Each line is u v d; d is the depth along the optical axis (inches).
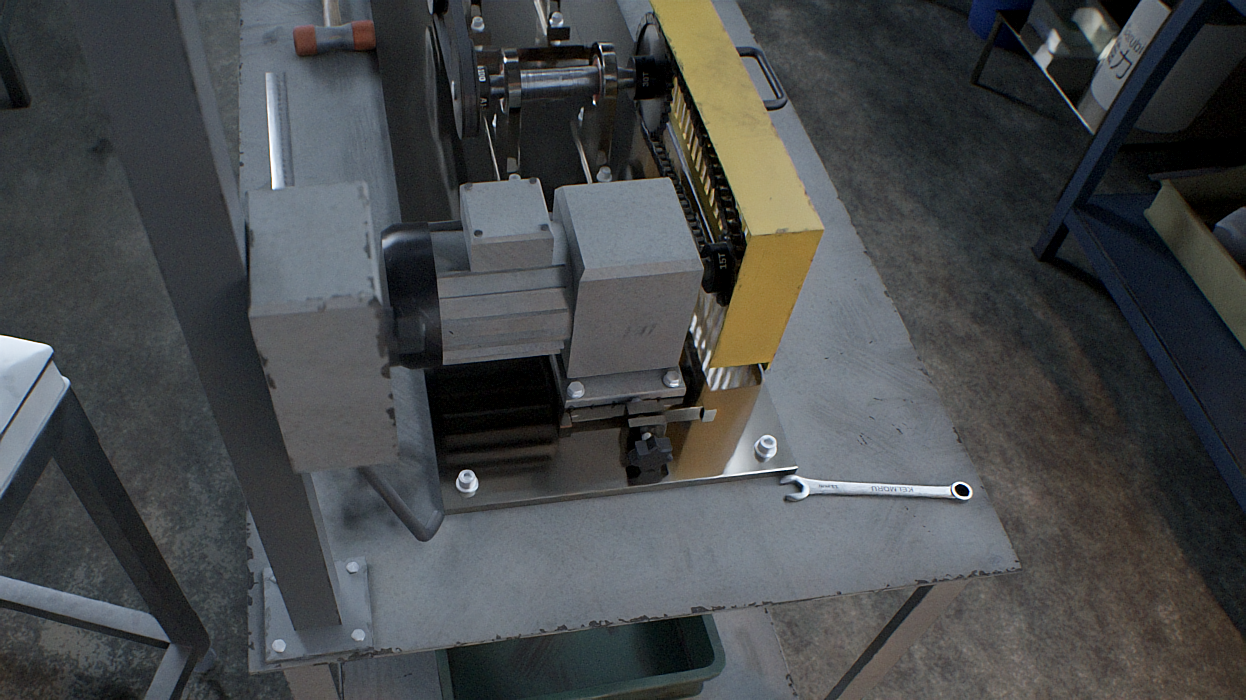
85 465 44.92
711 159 36.62
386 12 51.75
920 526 35.97
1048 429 79.39
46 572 69.72
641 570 34.64
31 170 92.73
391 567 34.40
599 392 37.13
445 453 36.51
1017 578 71.79
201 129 16.30
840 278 42.70
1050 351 84.04
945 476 37.21
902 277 88.14
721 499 36.35
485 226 32.06
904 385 39.56
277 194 20.40
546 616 33.56
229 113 97.78
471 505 35.32
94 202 90.36
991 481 76.39
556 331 34.63
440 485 35.77
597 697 50.55
